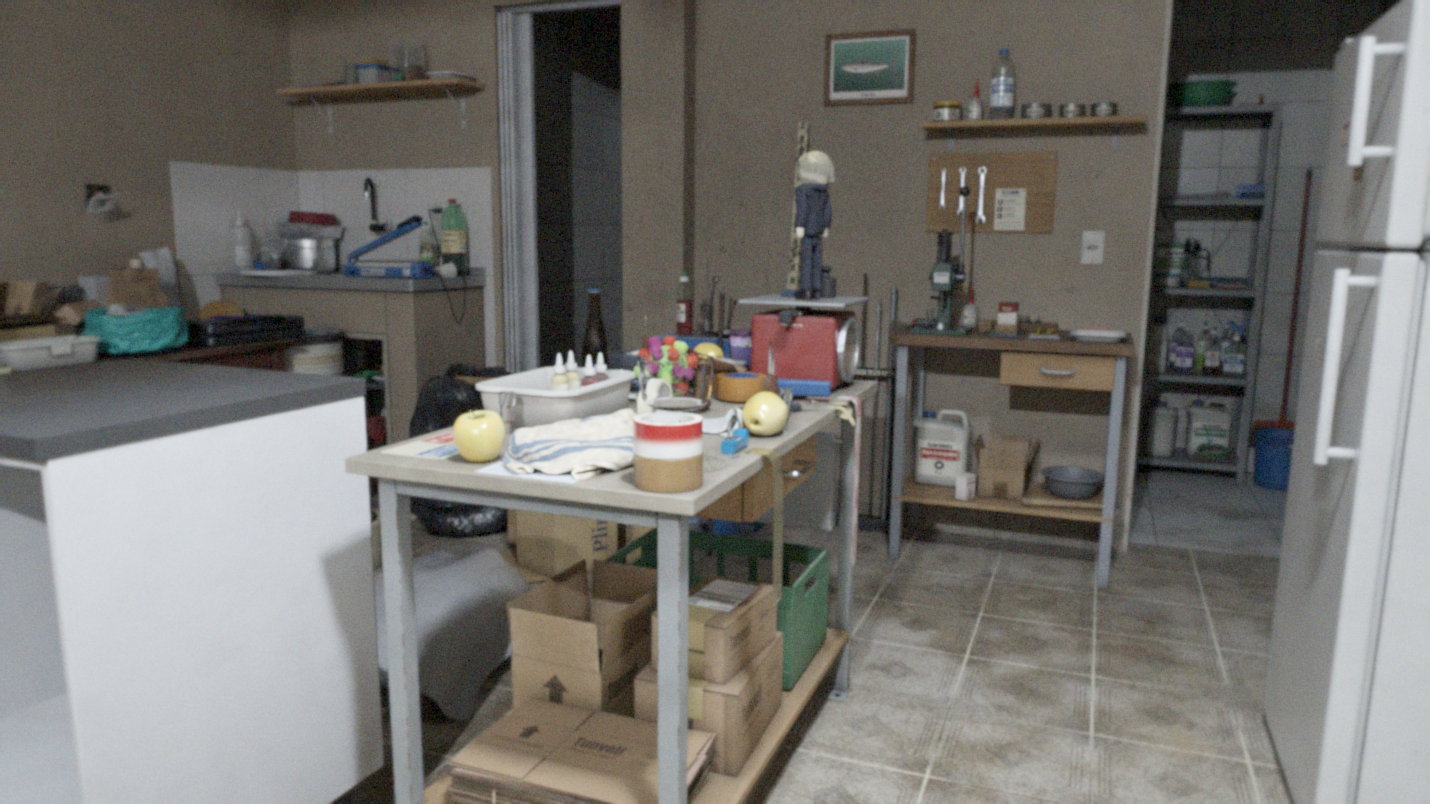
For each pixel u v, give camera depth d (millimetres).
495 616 2597
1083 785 2078
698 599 1915
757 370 2254
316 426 1637
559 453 1454
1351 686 1716
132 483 1337
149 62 3875
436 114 4295
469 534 3704
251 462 1519
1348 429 1748
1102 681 2568
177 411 1399
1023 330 3512
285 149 4554
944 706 2425
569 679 1887
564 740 1750
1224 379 4551
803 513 2455
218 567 1477
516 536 3599
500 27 4122
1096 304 3528
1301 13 4514
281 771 1622
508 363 4367
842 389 2274
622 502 1365
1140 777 2110
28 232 3483
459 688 2418
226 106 4231
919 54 3620
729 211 3989
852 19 3690
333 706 1721
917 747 2229
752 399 1726
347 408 1699
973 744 2244
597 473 1452
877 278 3808
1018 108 3523
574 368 2001
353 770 1780
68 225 3618
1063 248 3540
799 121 3825
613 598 2184
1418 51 1539
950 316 3451
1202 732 2304
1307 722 1877
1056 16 3430
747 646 1878
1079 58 3423
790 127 3842
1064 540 3692
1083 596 3177
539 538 3301
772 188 3908
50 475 1233
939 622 2954
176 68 3990
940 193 3659
